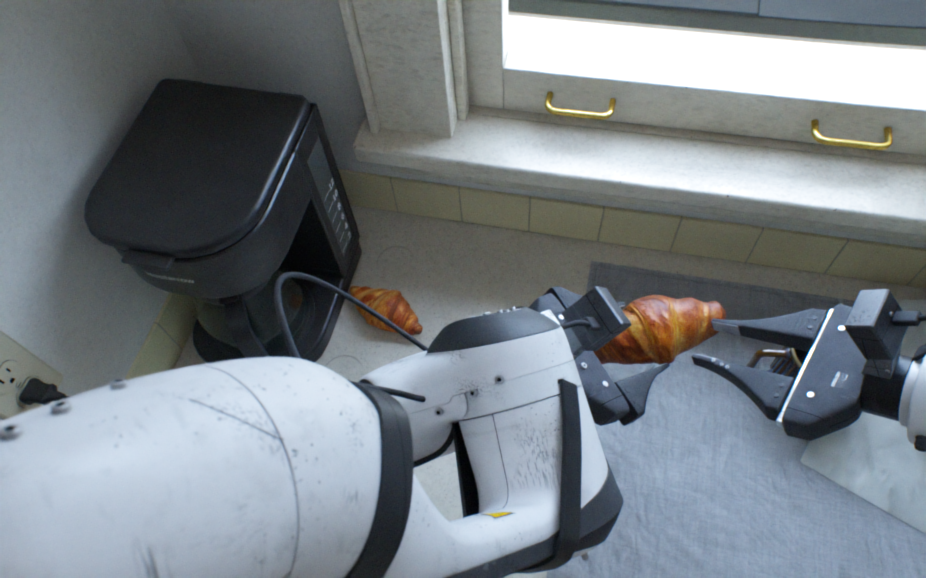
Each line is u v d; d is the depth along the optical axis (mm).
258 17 851
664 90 857
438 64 822
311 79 920
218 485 251
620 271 1044
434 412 497
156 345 955
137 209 733
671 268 1042
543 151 902
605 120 923
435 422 501
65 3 719
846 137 859
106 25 778
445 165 913
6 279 701
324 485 287
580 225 1048
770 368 923
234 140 775
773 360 934
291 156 786
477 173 913
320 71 904
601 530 469
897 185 840
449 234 1099
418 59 822
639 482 884
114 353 882
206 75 961
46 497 217
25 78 685
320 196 881
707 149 886
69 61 734
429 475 904
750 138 891
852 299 998
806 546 835
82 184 780
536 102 918
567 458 457
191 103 809
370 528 311
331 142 1022
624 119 910
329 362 996
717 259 1045
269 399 287
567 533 443
